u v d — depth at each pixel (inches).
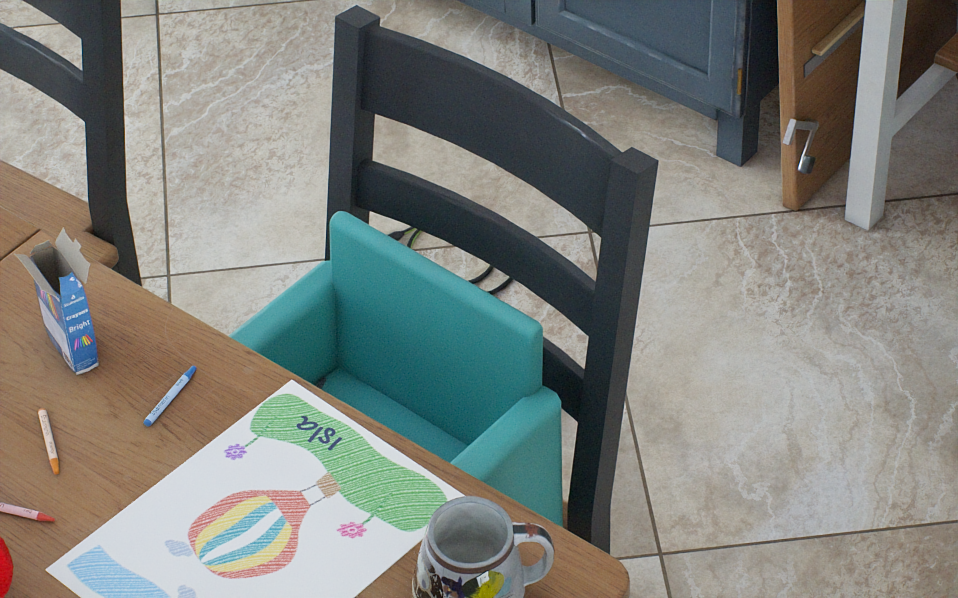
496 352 97.04
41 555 87.72
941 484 128.49
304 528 88.21
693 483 128.96
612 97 151.18
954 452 130.03
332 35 156.18
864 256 140.69
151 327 95.65
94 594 86.35
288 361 101.90
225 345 94.86
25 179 119.88
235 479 89.94
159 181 146.79
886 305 137.86
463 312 97.15
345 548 87.51
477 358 98.08
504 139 96.65
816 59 138.12
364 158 102.08
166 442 91.38
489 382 98.36
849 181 140.80
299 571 86.82
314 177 146.70
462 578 82.47
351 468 90.17
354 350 103.53
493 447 95.38
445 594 83.26
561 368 99.65
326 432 91.46
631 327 96.44
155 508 89.06
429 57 97.08
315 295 101.71
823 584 124.02
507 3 149.37
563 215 143.78
